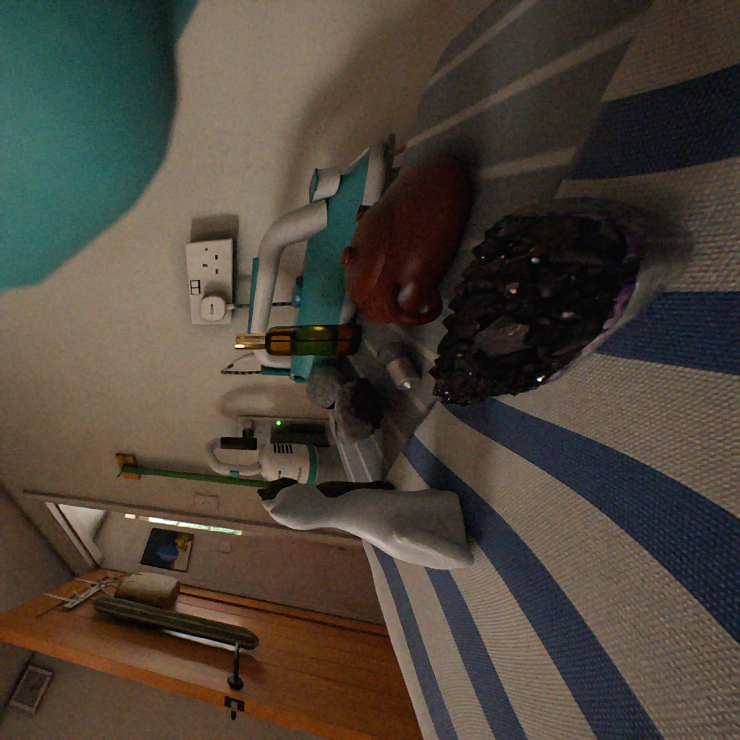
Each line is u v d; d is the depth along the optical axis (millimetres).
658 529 82
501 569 129
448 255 167
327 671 982
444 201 158
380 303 205
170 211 472
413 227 169
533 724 113
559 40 120
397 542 155
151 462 925
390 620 219
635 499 87
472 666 143
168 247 508
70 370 747
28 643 959
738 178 72
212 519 1040
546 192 121
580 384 104
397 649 209
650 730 81
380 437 259
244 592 1618
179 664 906
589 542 98
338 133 375
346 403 253
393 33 318
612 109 99
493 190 149
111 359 694
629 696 86
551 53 123
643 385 87
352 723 742
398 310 175
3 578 1320
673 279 73
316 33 329
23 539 1427
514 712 120
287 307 528
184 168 433
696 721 73
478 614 141
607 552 93
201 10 337
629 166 93
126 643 990
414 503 158
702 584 74
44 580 1601
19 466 1134
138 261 534
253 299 406
